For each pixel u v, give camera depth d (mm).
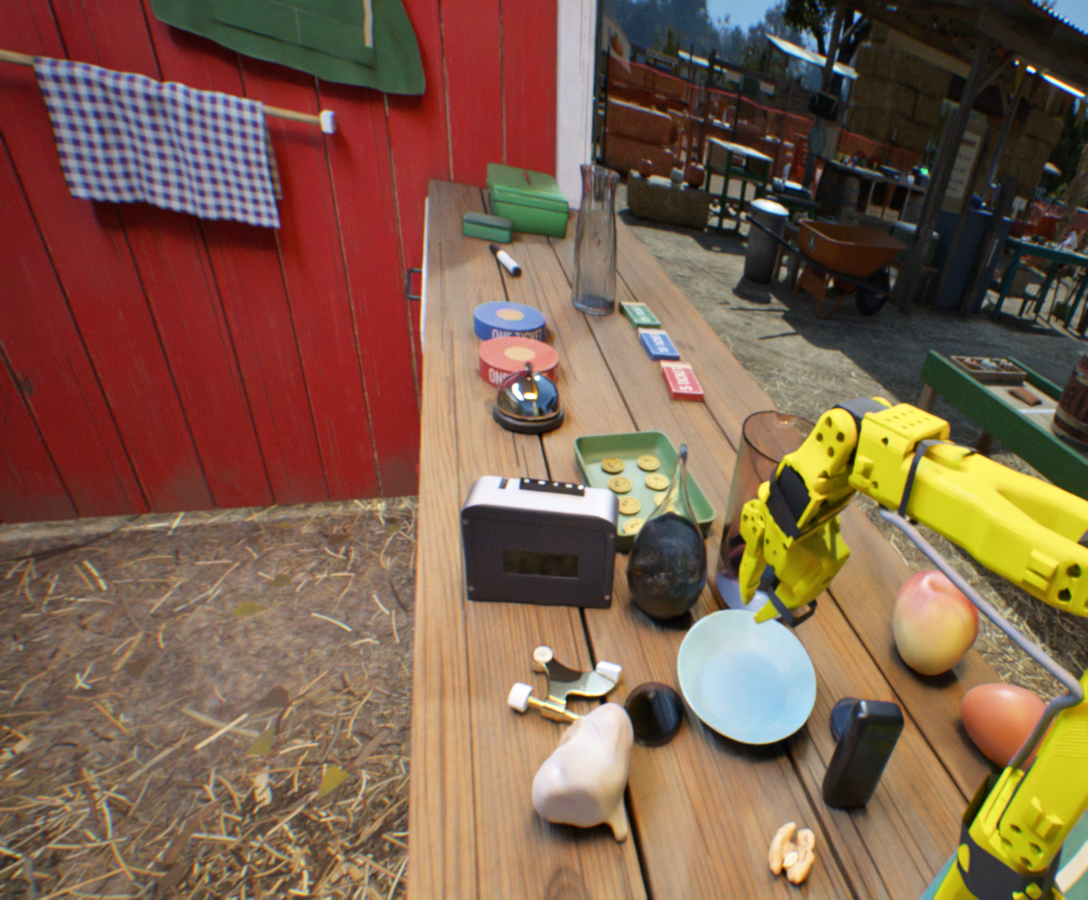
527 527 427
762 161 6465
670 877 333
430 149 1419
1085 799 229
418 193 1452
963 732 475
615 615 478
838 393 3588
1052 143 12143
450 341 786
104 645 1262
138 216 1240
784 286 5394
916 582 505
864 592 587
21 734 1094
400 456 1755
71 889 945
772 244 5083
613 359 876
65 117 1081
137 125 1126
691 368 894
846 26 37112
